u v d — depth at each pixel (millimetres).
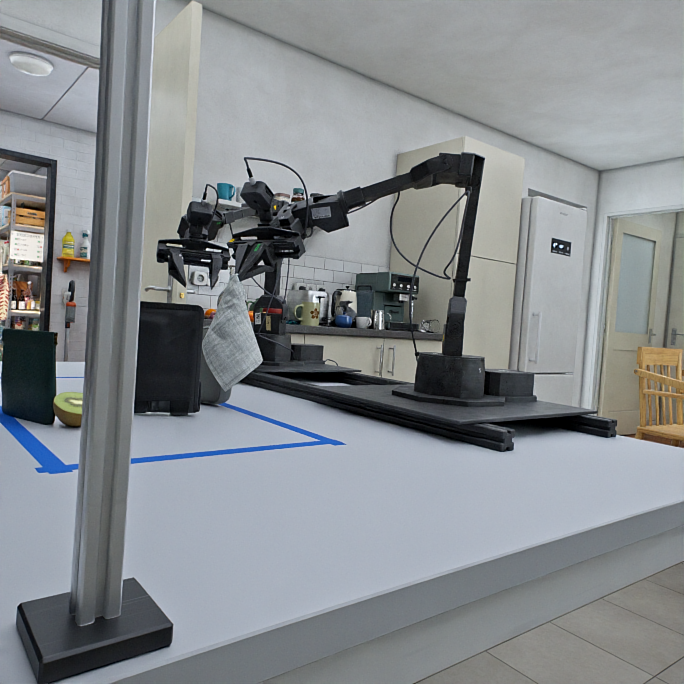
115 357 288
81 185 5323
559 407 1066
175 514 476
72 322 5151
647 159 5044
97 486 283
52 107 4778
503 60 3380
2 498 489
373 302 3421
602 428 997
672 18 2853
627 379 5764
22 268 5724
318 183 3546
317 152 3527
